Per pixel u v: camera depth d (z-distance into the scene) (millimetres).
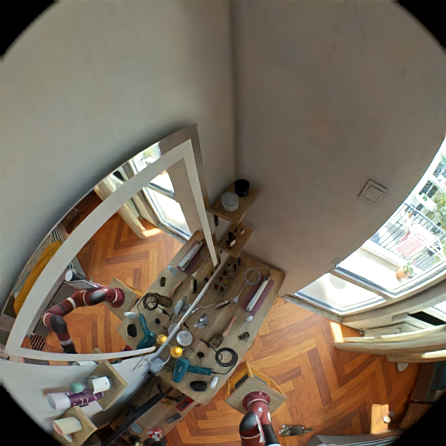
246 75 341
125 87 159
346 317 1273
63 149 126
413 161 209
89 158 172
